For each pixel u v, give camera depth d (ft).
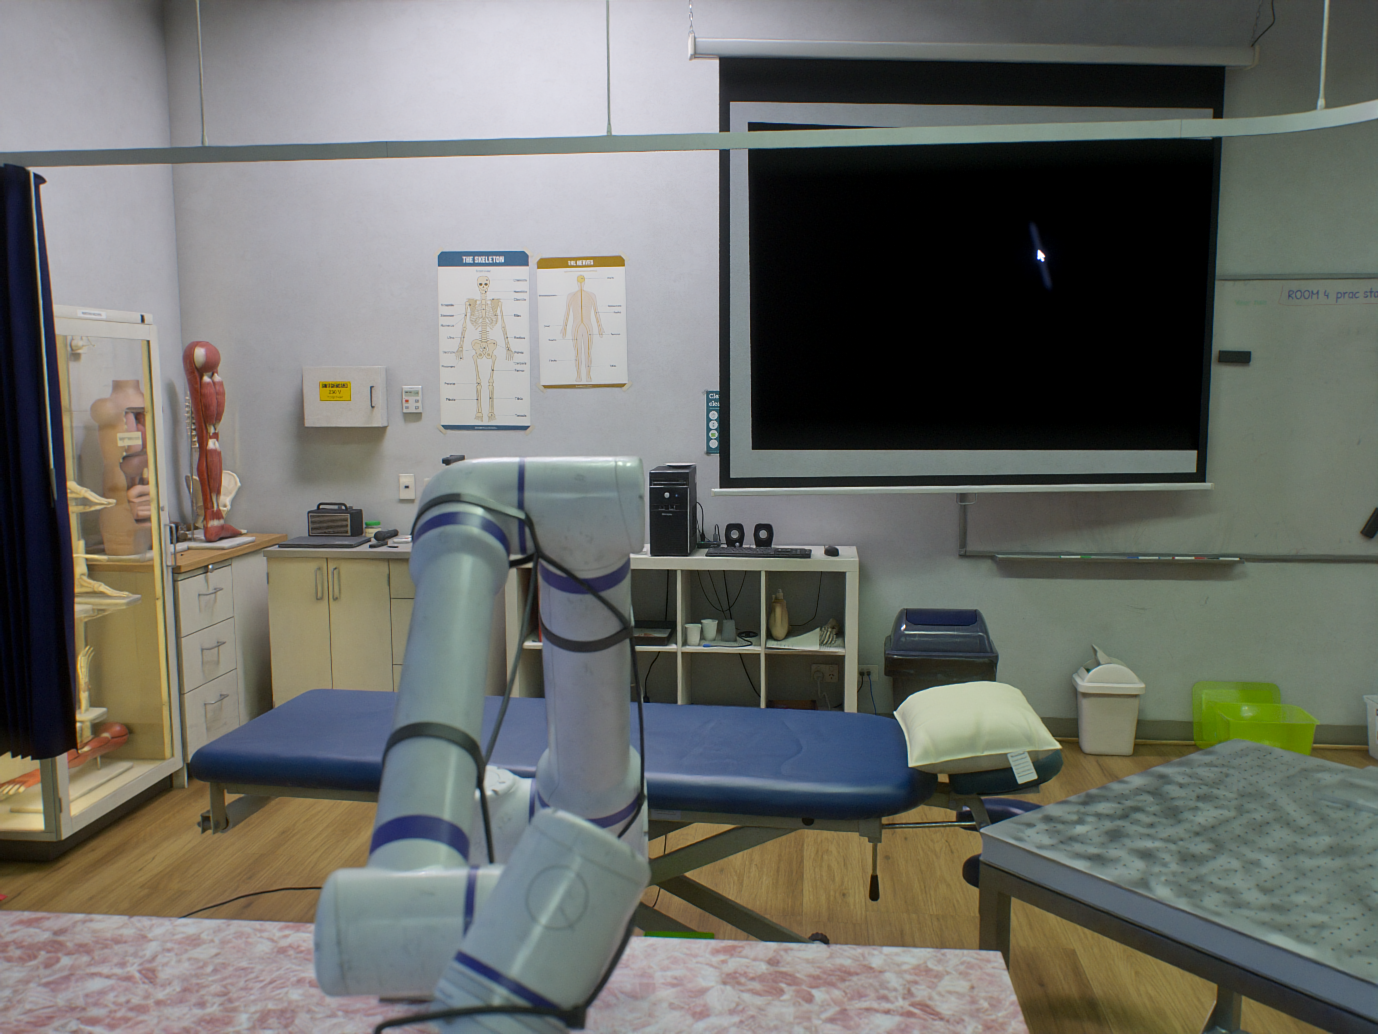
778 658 17.413
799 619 17.310
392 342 17.465
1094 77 15.314
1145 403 15.883
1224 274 16.113
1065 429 15.836
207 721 15.673
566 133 16.831
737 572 17.325
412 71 16.959
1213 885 6.194
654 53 16.569
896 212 15.308
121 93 16.223
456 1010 2.529
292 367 17.674
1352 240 15.888
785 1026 5.351
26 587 11.789
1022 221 15.456
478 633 3.965
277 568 16.313
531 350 17.258
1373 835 6.858
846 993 5.636
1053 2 15.932
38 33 14.485
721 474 15.532
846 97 15.086
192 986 5.729
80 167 15.333
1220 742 16.335
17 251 11.442
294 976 5.821
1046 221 15.482
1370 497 16.212
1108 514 16.614
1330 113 9.856
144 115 16.782
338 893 3.072
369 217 17.279
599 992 2.736
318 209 17.346
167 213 17.398
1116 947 10.883
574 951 2.683
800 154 15.120
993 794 9.344
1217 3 15.716
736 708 10.903
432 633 3.884
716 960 5.962
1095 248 15.577
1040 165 15.388
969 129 10.449
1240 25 15.718
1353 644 16.514
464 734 3.588
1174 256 15.677
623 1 16.530
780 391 15.461
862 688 17.332
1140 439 15.937
